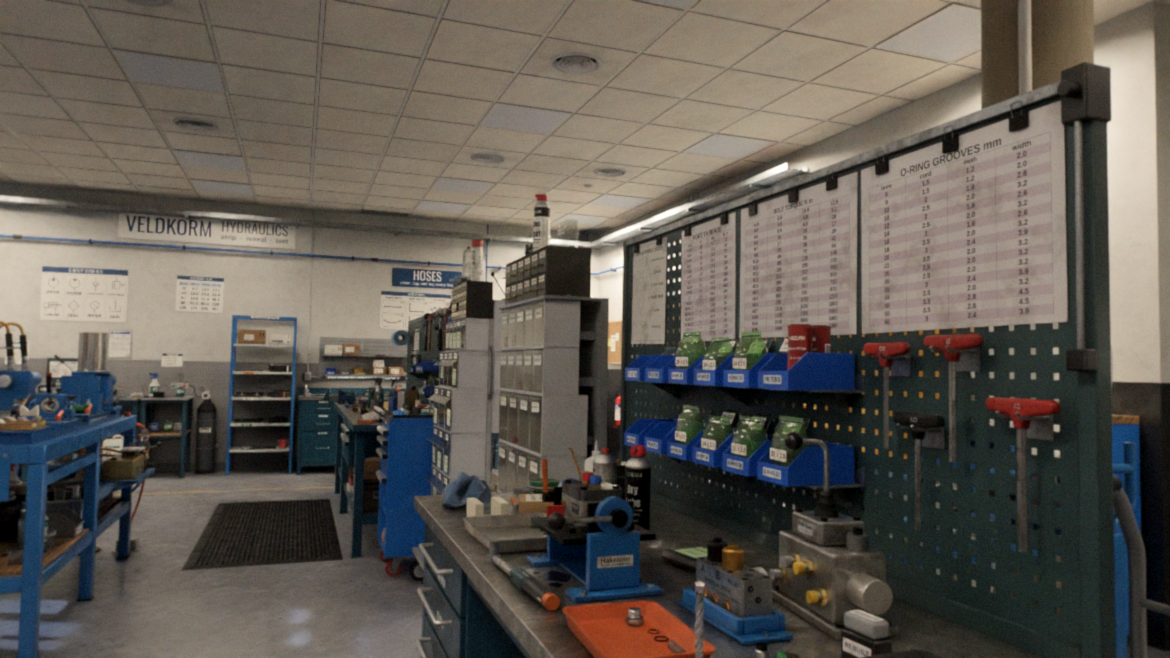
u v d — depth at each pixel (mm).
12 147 7024
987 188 1268
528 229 10613
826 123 5896
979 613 1243
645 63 4800
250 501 7192
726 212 2056
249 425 8907
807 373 1509
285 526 6091
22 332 4787
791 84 5107
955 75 4898
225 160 7314
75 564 4891
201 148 6935
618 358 10168
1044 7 2834
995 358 1245
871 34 4326
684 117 5818
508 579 1488
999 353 1239
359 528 5218
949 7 3977
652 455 2429
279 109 5816
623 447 2626
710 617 1248
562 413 2649
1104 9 3979
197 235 9160
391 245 9961
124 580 4561
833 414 1616
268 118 6037
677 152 6775
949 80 4984
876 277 1506
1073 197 1129
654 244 2463
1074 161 1130
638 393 2545
